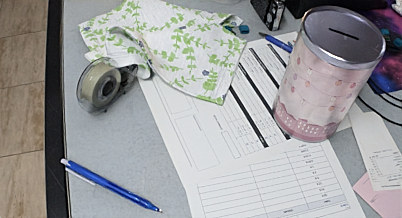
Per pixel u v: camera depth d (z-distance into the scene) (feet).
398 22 2.175
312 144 1.539
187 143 1.496
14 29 5.451
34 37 5.354
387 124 1.641
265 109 1.637
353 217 1.340
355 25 1.276
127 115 1.565
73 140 1.467
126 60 1.557
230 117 1.595
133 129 1.523
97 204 1.306
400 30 2.121
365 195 1.398
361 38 1.231
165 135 1.513
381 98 1.743
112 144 1.470
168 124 1.548
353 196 1.396
